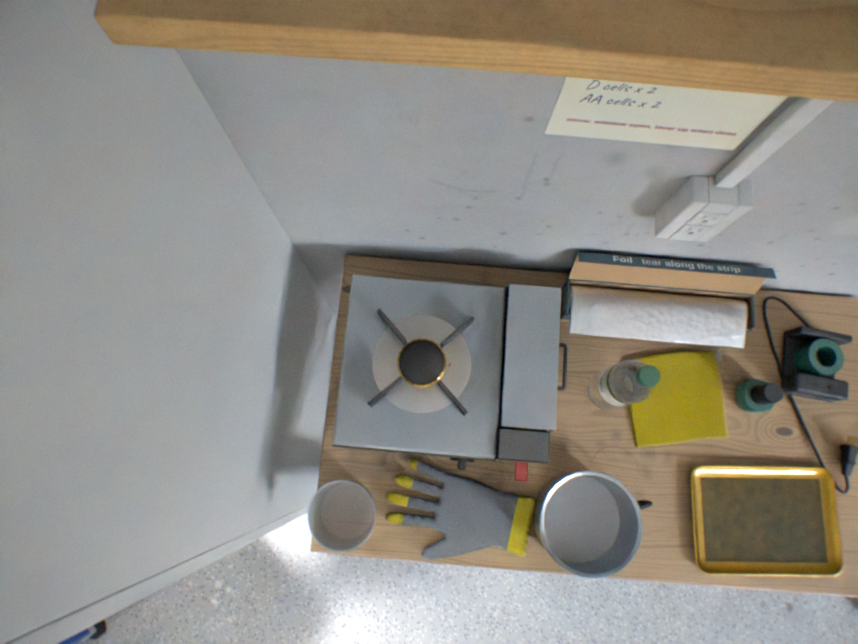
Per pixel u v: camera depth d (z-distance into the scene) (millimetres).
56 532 411
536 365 918
